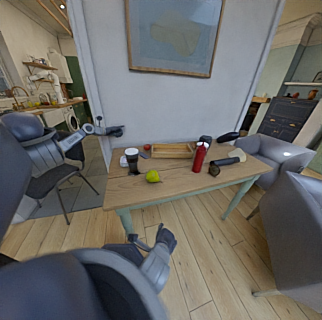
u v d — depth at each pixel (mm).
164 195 505
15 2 1653
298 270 441
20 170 116
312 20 1765
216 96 924
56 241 901
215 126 1092
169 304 636
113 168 659
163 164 717
